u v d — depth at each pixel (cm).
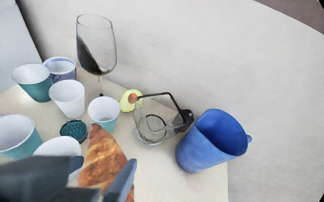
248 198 82.2
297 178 53.3
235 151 29.2
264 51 28.4
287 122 37.9
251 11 24.8
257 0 23.6
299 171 50.1
